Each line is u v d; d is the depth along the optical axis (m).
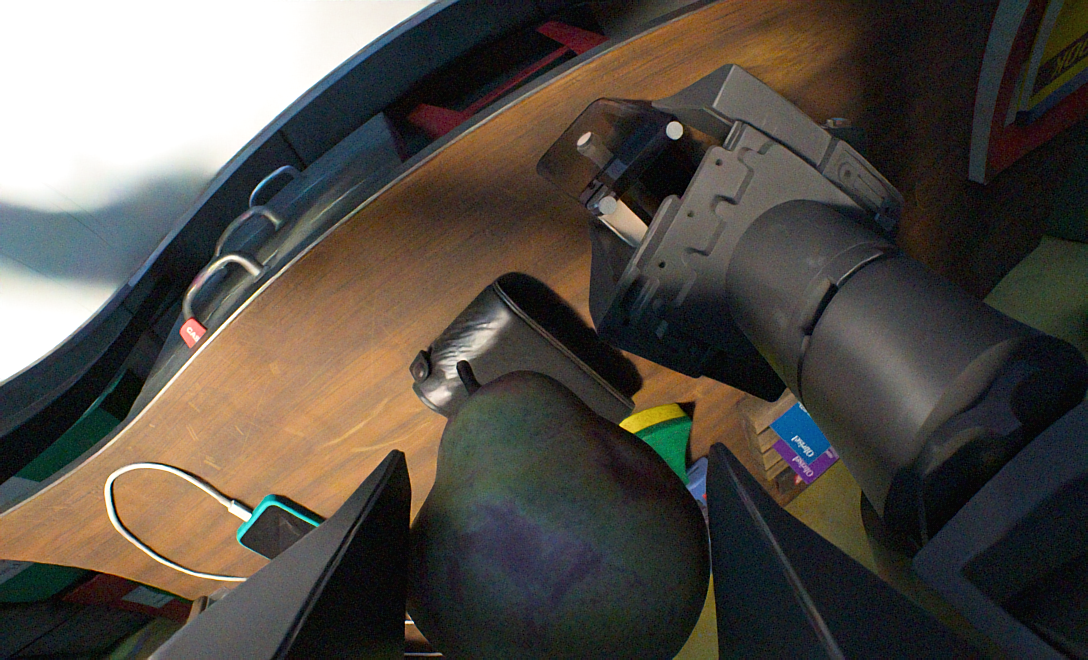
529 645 0.087
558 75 0.279
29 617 0.901
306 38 0.185
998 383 0.075
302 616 0.060
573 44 0.758
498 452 0.110
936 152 0.424
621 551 0.095
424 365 0.301
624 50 0.281
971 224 0.516
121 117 0.167
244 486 0.327
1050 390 0.075
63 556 0.295
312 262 0.278
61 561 0.297
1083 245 0.610
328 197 0.479
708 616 0.567
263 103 0.192
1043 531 0.063
